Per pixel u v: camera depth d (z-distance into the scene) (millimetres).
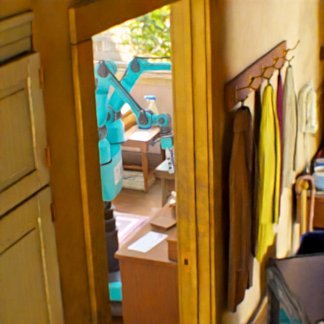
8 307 1790
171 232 3978
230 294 3362
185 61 2916
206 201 3081
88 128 2074
